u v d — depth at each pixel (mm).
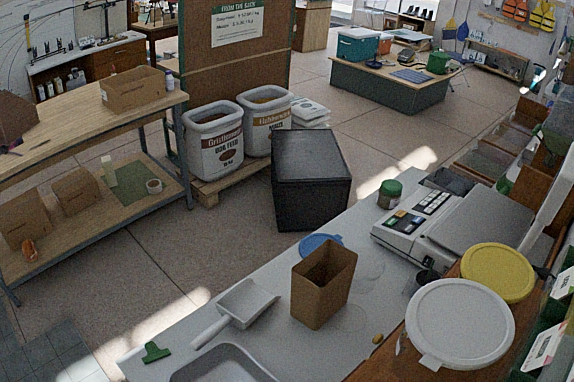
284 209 2176
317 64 4905
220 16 2100
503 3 5118
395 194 1152
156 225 2191
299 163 2181
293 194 2115
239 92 2602
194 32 2027
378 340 568
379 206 1195
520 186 1189
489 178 1720
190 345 684
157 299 1755
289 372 715
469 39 5611
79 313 1556
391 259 1022
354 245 1052
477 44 5803
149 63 3857
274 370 714
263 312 835
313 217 2266
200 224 2257
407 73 3888
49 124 1490
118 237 2052
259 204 2480
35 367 1196
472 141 3583
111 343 1472
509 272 518
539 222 745
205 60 2216
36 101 2494
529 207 1198
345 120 3599
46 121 1512
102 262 1871
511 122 2537
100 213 1927
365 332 822
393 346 485
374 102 4037
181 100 1826
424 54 6061
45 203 1902
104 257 1904
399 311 881
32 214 1573
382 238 1032
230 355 709
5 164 1185
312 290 719
